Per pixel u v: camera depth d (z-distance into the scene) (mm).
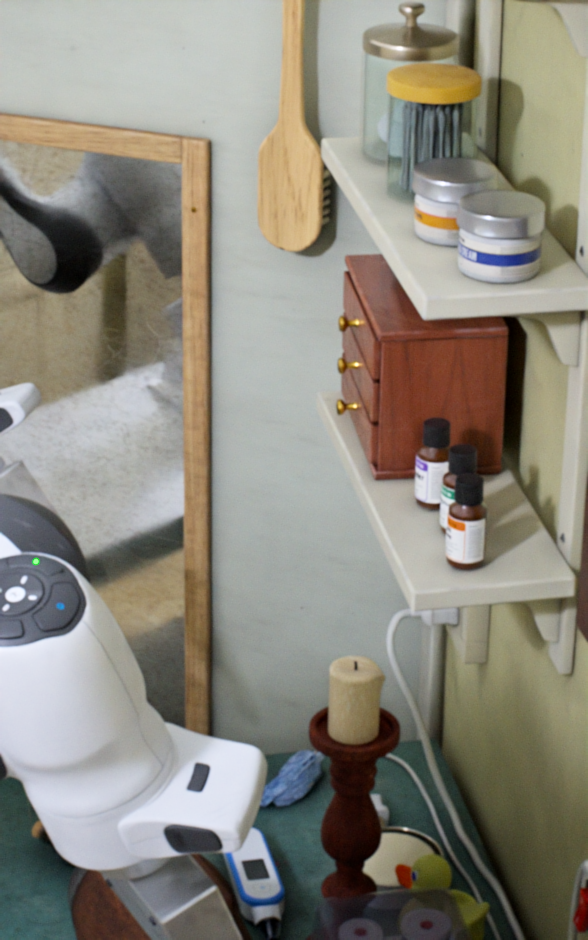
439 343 1786
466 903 1817
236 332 2178
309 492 2206
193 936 1245
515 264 1586
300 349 2158
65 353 2250
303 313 2144
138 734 1214
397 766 2086
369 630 2233
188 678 2317
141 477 2265
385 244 1679
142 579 2306
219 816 1216
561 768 1771
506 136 1849
